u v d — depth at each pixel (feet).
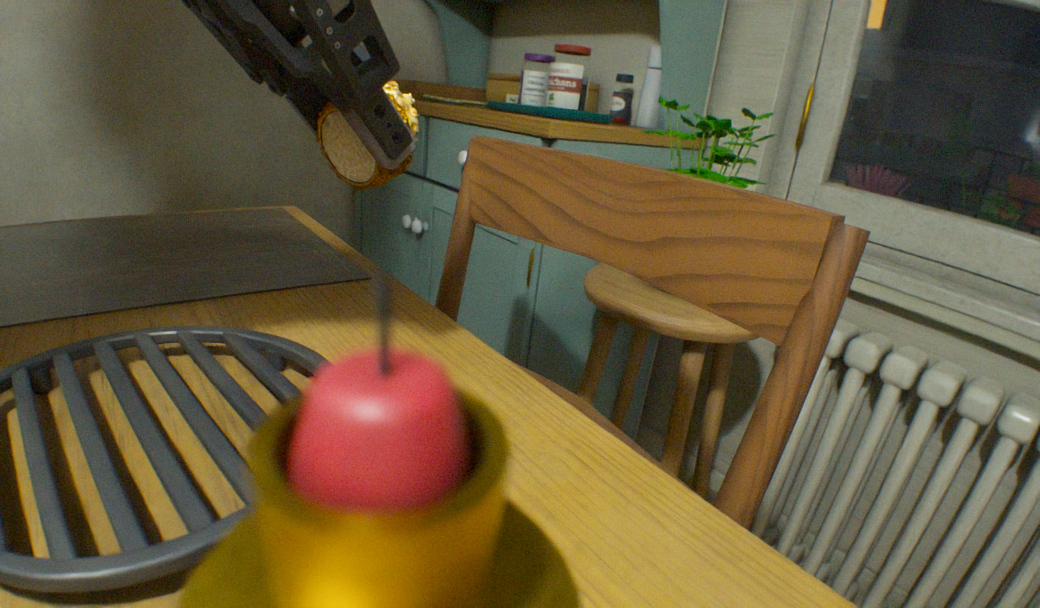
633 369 3.250
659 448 4.355
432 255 3.999
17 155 3.361
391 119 0.802
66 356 0.783
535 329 3.235
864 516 3.126
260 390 0.877
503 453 0.191
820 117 3.189
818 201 3.293
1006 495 2.466
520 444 0.822
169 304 1.145
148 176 4.003
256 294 1.255
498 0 4.879
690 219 1.222
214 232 1.676
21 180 3.436
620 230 1.423
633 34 3.866
